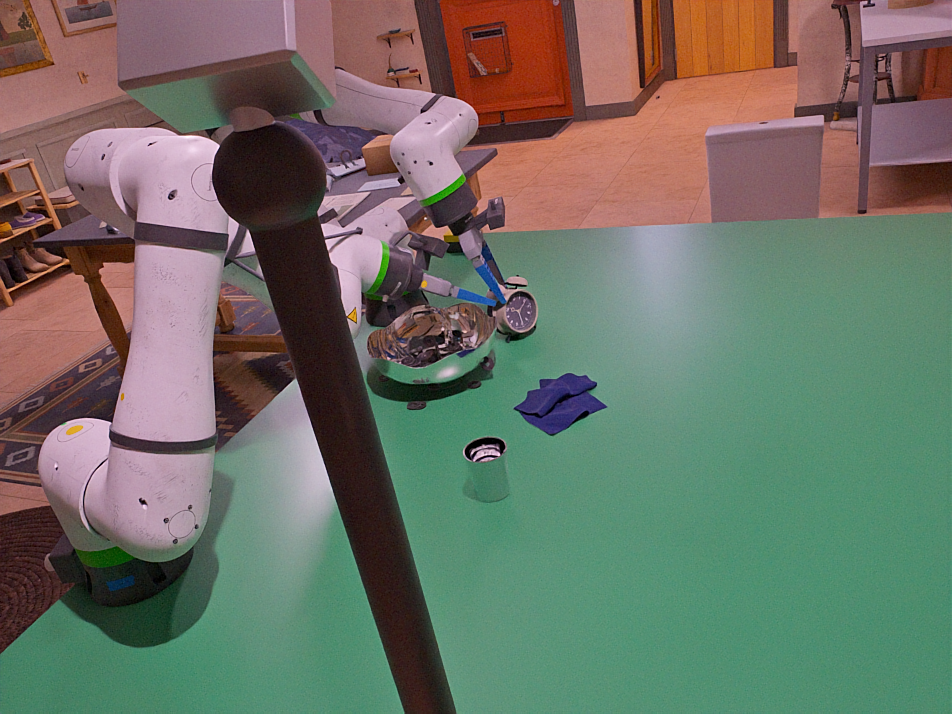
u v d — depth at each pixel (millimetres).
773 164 2703
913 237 1733
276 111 187
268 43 165
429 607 1015
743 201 2801
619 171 5279
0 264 5057
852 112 5325
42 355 4216
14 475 3089
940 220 1787
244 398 3312
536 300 1807
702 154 5273
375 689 915
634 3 6591
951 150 3741
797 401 1268
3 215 5400
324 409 217
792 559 974
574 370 1489
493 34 6969
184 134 6879
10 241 5452
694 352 1466
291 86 176
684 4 7372
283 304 203
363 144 4910
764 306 1576
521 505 1163
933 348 1331
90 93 6002
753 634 886
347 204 2728
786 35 7155
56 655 1064
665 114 6494
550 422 1337
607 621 941
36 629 1118
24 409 3626
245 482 1356
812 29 5194
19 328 4685
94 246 3174
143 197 911
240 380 3475
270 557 1164
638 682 859
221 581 1136
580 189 5081
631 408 1338
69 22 5803
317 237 200
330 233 1407
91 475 1005
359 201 2738
